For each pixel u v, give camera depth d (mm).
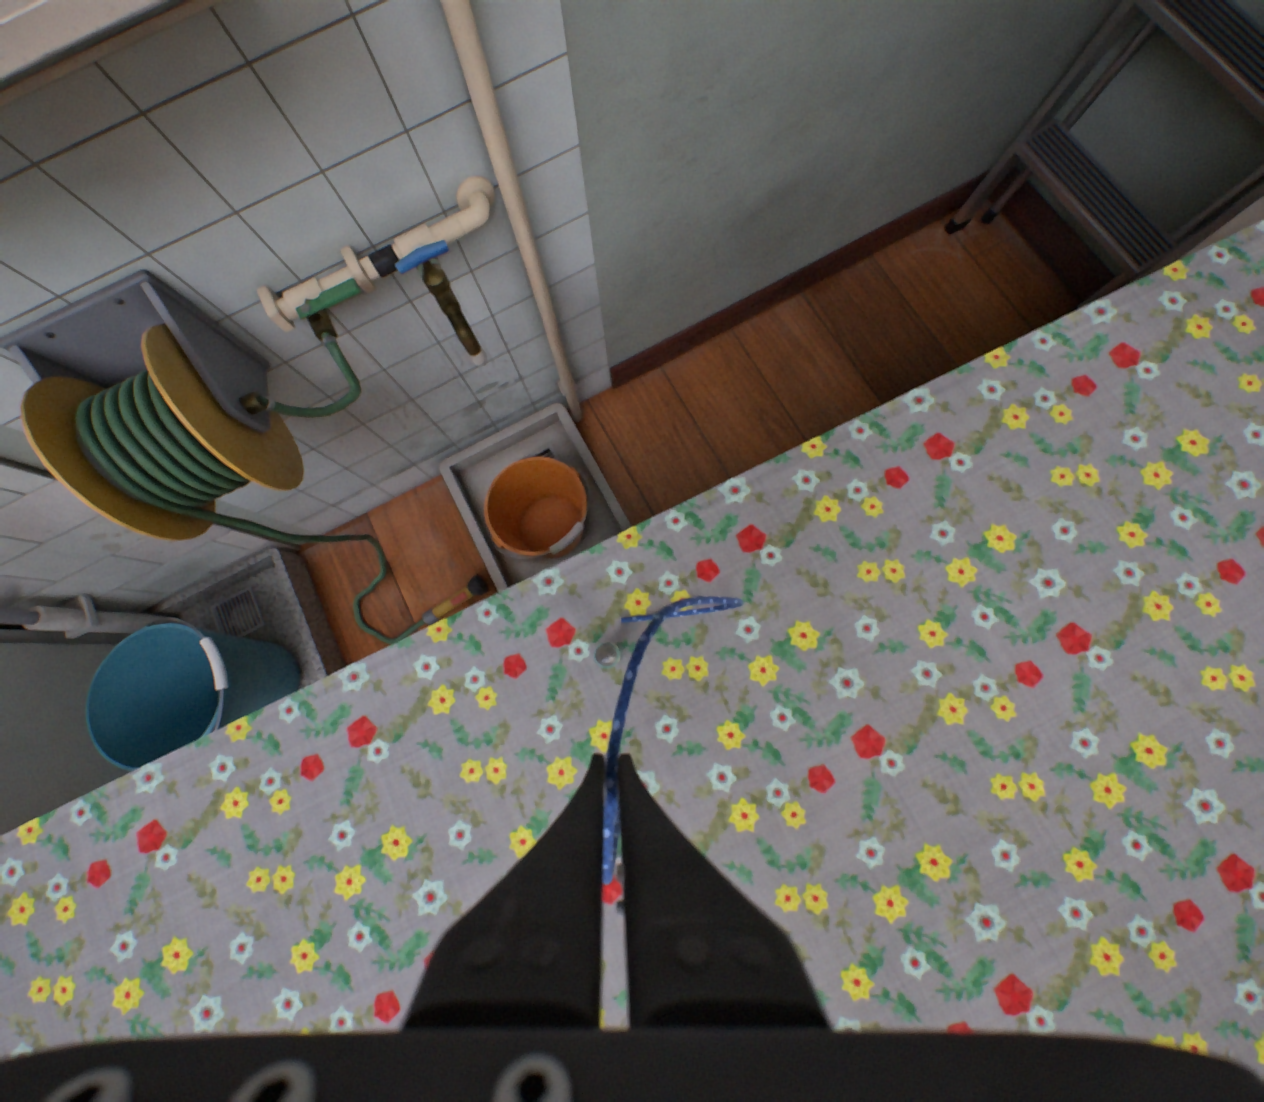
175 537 592
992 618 312
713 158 771
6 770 784
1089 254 1139
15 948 309
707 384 1218
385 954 296
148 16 390
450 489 1124
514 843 303
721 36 614
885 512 329
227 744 326
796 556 327
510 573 1125
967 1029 271
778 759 303
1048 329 348
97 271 521
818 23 660
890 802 295
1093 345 343
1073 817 288
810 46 684
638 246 857
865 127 871
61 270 506
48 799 815
